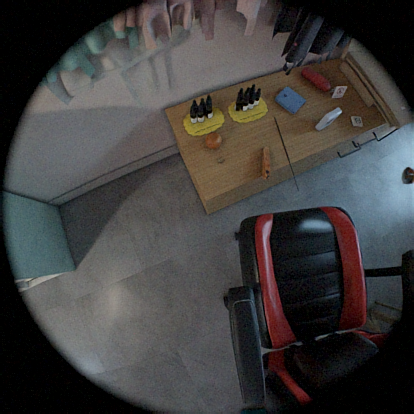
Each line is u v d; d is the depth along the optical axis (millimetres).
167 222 1085
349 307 617
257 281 608
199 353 959
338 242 669
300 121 777
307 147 755
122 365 928
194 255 1056
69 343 932
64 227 1059
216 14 481
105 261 1033
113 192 1107
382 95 689
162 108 777
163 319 987
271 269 628
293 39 572
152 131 889
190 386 921
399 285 1051
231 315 429
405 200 1159
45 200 973
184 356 953
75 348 929
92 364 917
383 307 1024
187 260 1050
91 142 764
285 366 534
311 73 782
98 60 418
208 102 679
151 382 916
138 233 1068
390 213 1138
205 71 685
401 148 1236
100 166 952
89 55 390
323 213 692
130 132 825
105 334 958
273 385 438
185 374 934
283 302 625
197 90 764
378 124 795
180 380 926
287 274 642
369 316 1013
